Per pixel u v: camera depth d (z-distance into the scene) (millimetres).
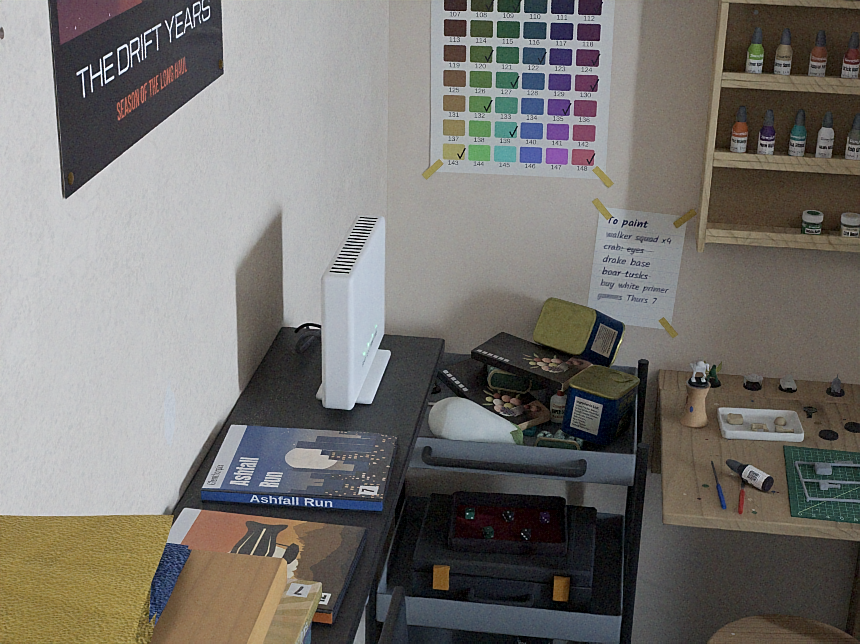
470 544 2409
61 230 1018
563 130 2406
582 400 2280
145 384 1234
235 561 789
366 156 2259
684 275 2477
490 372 2394
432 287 2550
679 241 2454
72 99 1015
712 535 2666
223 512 1310
